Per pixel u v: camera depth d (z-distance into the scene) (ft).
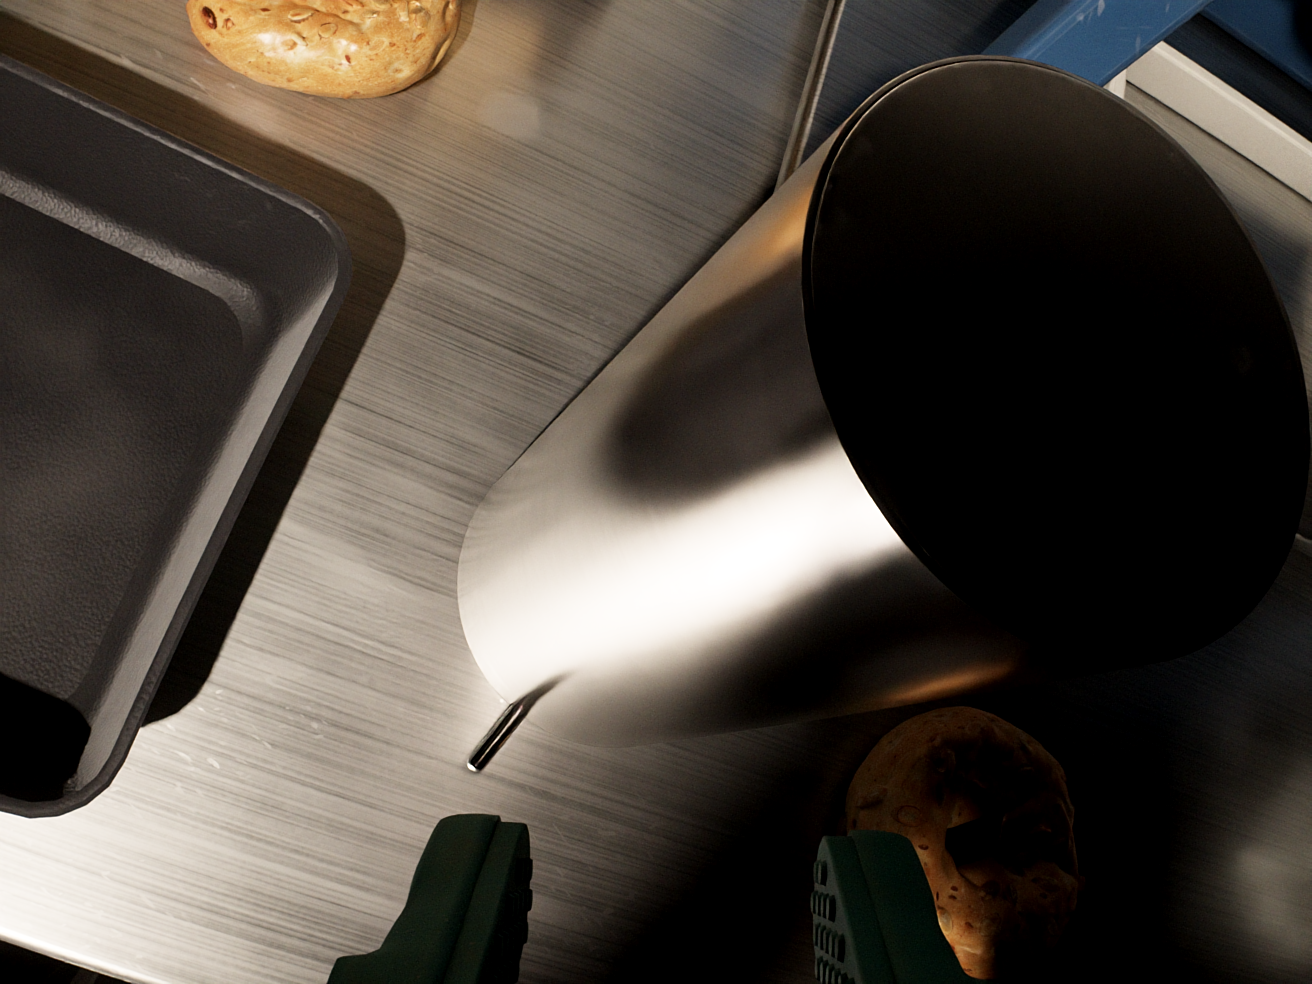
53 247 1.097
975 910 1.210
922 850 1.201
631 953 1.160
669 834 1.205
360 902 1.077
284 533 1.133
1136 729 1.465
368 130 1.267
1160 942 1.403
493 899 0.402
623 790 1.198
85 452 1.067
